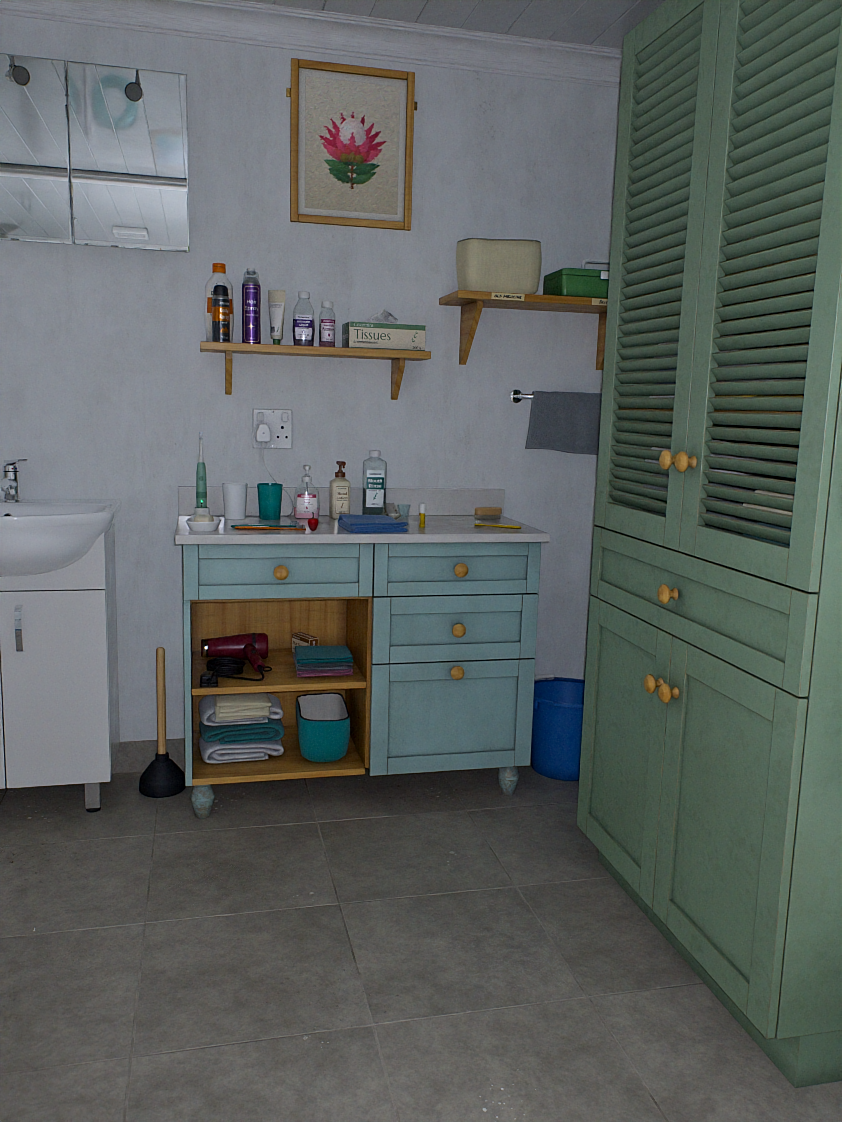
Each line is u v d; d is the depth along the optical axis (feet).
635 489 6.669
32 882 7.212
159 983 6.014
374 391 9.332
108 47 8.284
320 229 8.955
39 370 8.584
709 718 5.725
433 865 7.648
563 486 9.970
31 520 7.511
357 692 8.939
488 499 9.709
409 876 7.458
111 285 8.607
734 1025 5.769
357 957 6.352
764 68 5.160
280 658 9.108
